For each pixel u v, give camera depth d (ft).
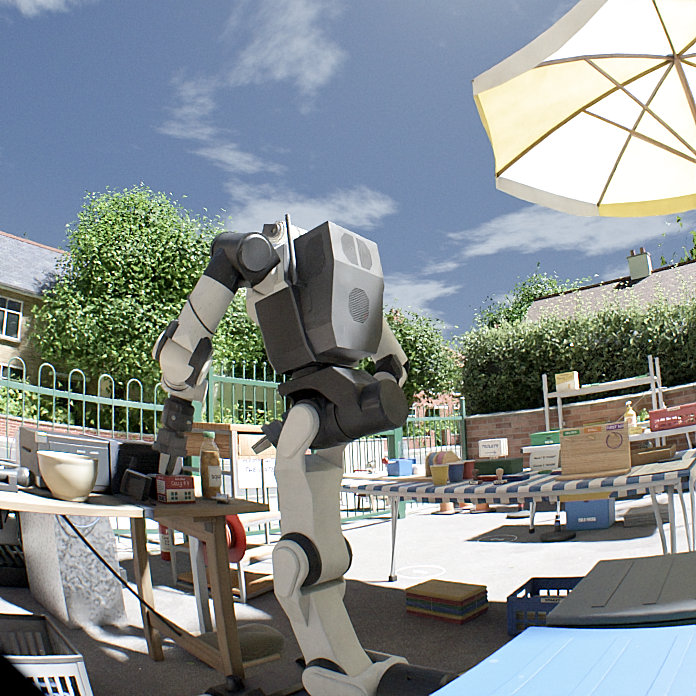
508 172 8.693
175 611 5.941
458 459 7.836
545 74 6.790
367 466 8.487
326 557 3.453
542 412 19.366
